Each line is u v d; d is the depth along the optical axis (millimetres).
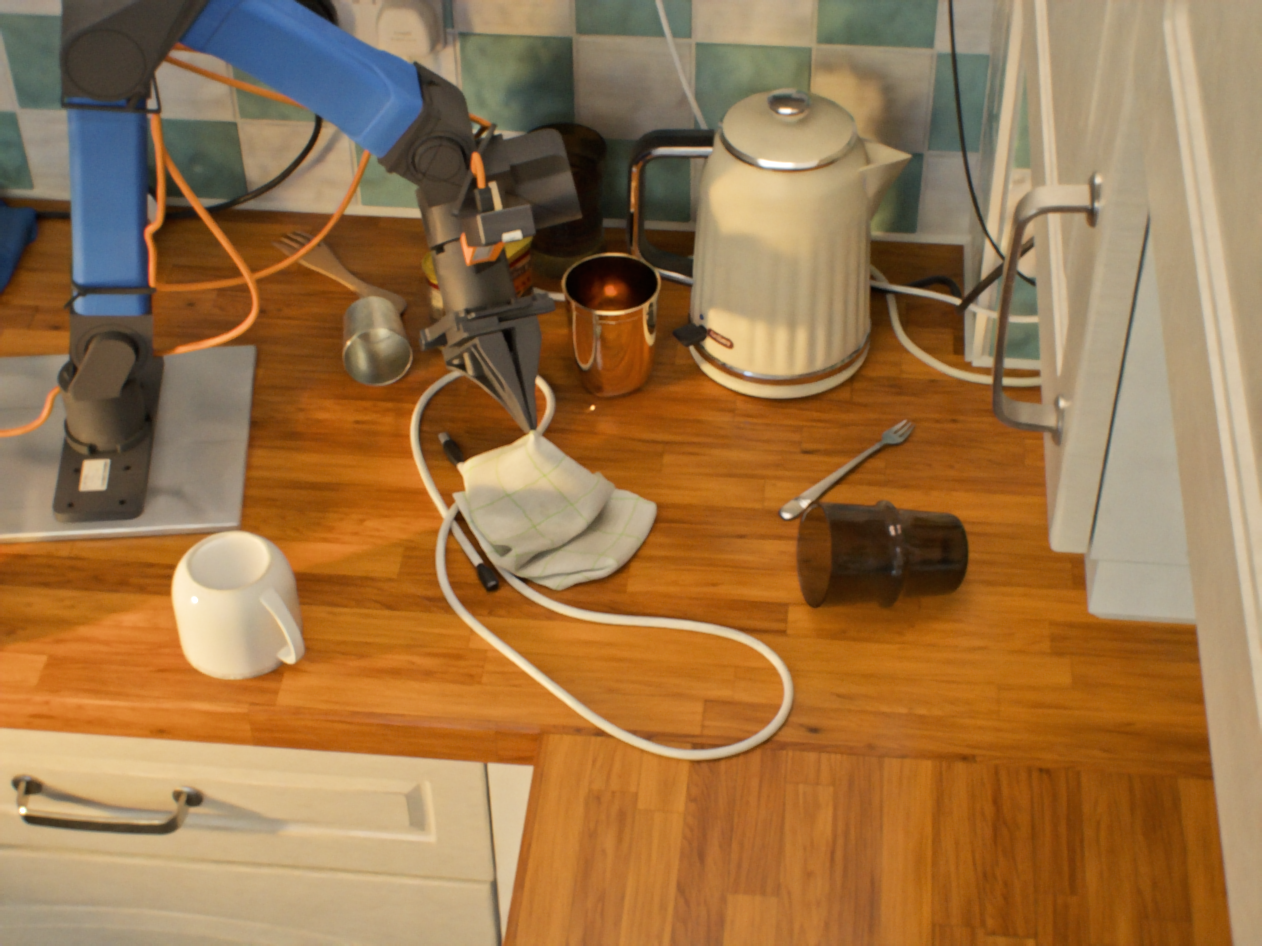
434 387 1862
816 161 1717
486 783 1678
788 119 1727
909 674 1627
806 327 1799
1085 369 998
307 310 1951
